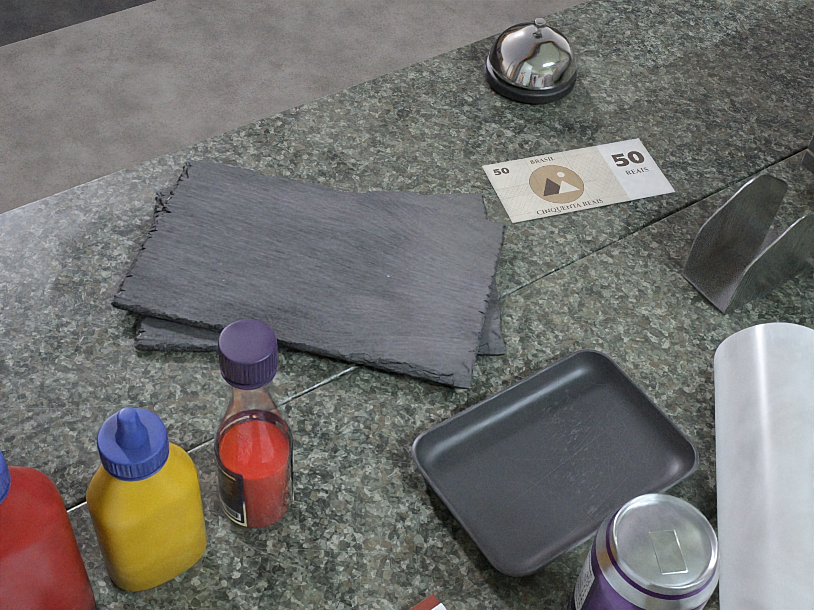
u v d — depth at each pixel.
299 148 0.916
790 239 0.799
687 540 0.564
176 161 0.896
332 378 0.765
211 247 0.817
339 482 0.710
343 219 0.846
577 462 0.729
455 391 0.764
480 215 0.870
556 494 0.712
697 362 0.797
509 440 0.737
